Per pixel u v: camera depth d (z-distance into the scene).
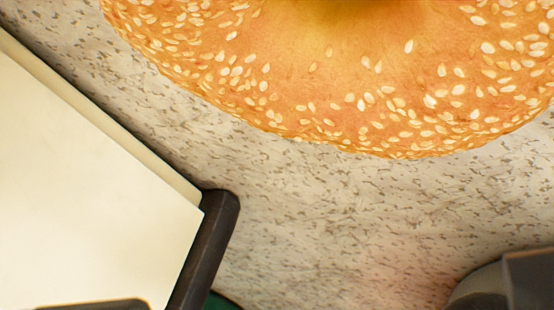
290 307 0.342
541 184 0.209
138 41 0.148
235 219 0.259
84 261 0.219
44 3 0.196
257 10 0.144
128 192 0.230
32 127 0.206
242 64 0.150
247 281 0.328
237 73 0.151
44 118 0.209
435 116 0.145
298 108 0.156
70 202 0.215
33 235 0.208
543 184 0.209
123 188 0.229
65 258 0.215
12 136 0.202
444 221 0.240
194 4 0.136
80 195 0.218
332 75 0.150
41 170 0.208
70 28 0.202
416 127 0.149
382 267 0.281
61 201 0.213
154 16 0.139
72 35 0.205
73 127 0.216
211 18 0.141
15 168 0.203
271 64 0.150
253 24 0.146
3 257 0.203
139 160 0.238
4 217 0.201
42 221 0.209
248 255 0.303
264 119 0.161
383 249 0.268
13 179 0.202
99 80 0.221
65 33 0.205
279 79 0.153
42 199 0.209
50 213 0.211
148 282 0.236
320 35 0.150
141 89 0.219
